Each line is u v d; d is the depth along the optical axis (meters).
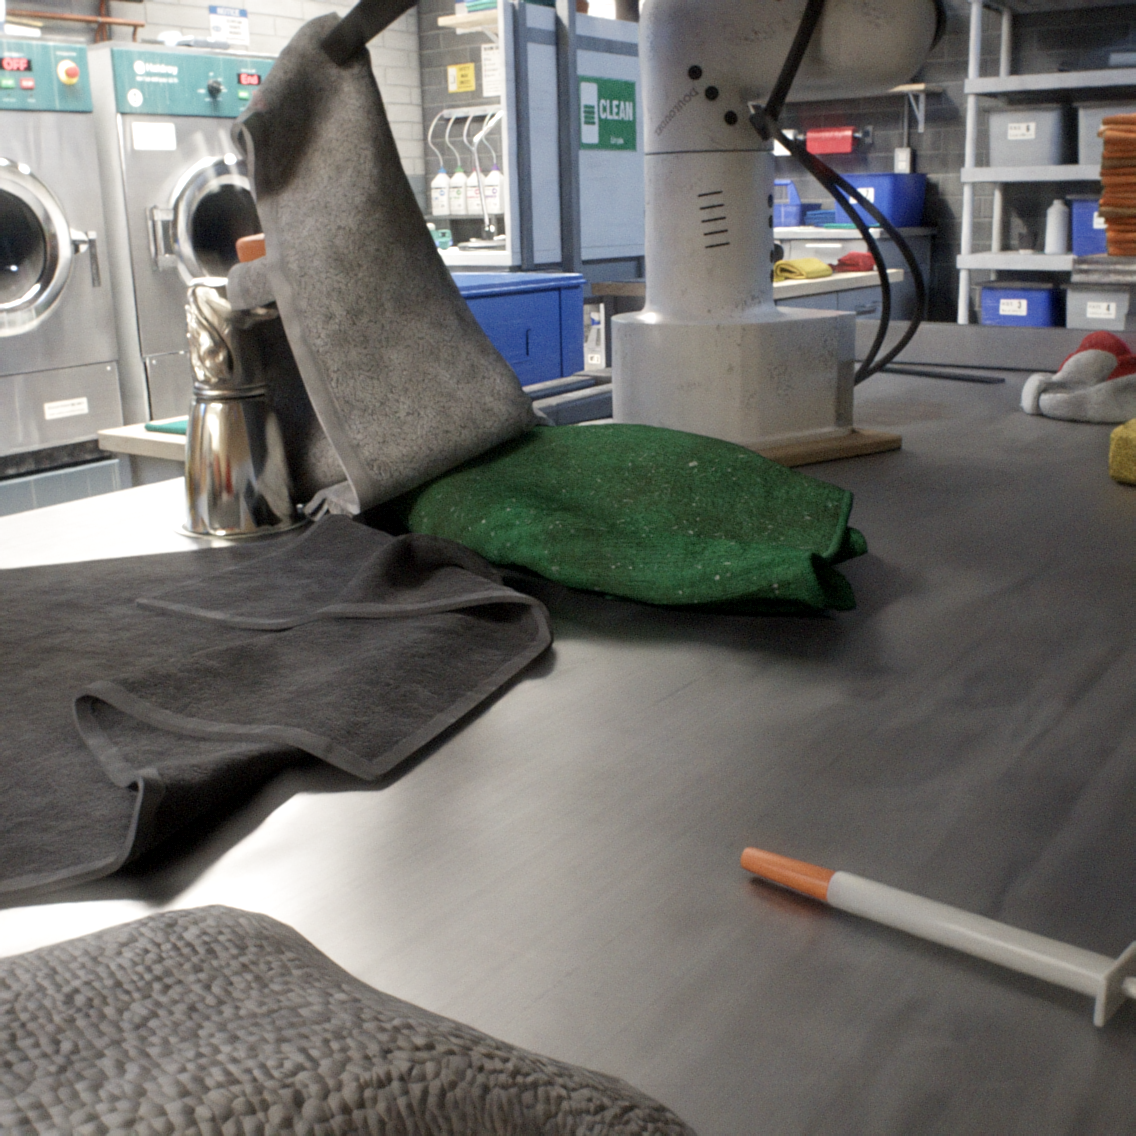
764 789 0.343
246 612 0.492
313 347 0.575
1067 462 0.755
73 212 4.243
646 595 0.488
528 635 0.463
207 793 0.325
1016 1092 0.222
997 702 0.397
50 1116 0.110
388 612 0.455
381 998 0.154
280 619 0.477
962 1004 0.248
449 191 7.405
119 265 4.510
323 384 0.575
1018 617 0.477
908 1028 0.241
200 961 0.150
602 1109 0.154
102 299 4.382
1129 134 2.162
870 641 0.456
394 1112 0.128
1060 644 0.447
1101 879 0.292
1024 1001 0.248
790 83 0.714
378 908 0.289
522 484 0.576
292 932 0.169
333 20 0.602
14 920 0.286
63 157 4.183
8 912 0.290
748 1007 0.249
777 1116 0.219
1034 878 0.293
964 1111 0.218
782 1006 0.249
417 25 7.473
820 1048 0.236
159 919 0.162
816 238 5.902
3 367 4.124
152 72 4.396
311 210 0.588
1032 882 0.292
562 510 0.534
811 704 0.400
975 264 5.415
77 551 0.611
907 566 0.548
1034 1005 0.246
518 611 0.473
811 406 0.788
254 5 6.523
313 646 0.436
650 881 0.298
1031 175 5.189
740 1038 0.240
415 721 0.385
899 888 0.291
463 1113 0.135
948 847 0.309
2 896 0.294
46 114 4.111
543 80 3.533
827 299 3.729
